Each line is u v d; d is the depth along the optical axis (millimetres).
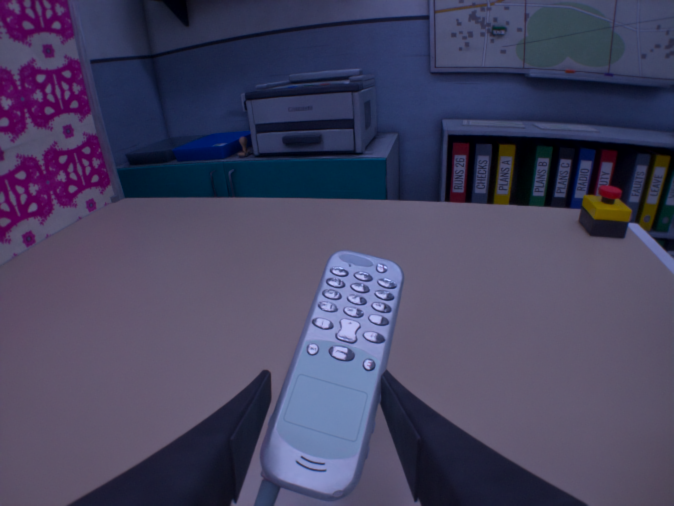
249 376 358
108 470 261
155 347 406
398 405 128
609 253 503
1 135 627
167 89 1775
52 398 333
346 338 180
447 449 89
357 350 177
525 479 69
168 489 68
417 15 1331
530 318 396
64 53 742
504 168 1279
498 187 1319
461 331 391
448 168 1590
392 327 186
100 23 1347
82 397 336
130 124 1629
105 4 1348
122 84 1541
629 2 1051
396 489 242
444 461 83
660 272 440
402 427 119
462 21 1281
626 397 276
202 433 99
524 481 68
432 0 1267
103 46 1391
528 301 424
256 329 425
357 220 690
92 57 1346
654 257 477
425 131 1555
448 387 324
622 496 202
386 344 180
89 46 1319
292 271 540
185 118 1832
